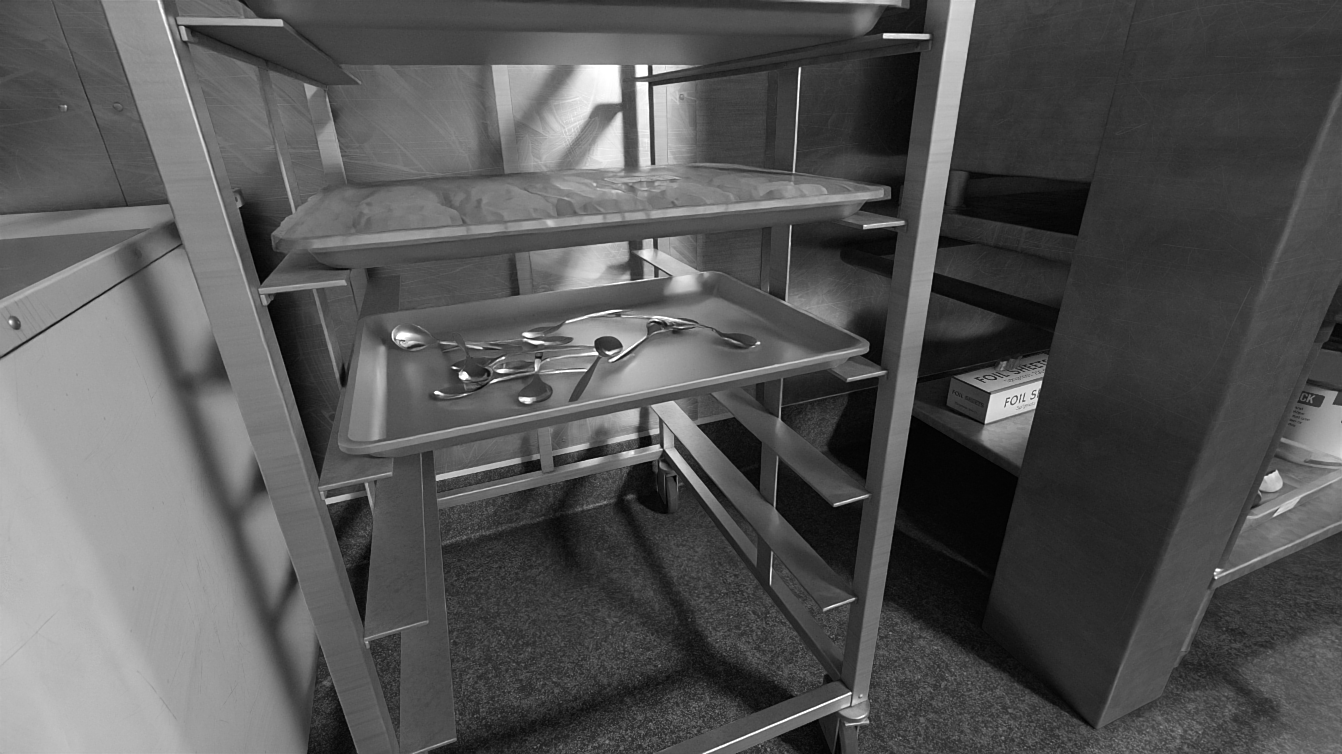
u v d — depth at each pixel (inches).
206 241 12.96
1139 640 30.90
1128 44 26.15
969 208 46.85
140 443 17.83
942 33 17.86
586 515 52.17
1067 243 37.12
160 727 16.45
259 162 35.62
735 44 19.61
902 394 22.58
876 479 24.32
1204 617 40.33
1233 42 22.87
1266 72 22.14
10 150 31.53
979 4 40.58
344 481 16.49
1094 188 28.47
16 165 31.82
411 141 38.10
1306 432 42.20
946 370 63.92
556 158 41.69
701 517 51.54
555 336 26.06
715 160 46.13
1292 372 26.49
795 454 27.68
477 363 23.46
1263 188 22.77
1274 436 30.20
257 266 37.48
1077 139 36.10
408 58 21.41
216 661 20.41
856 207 20.31
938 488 54.60
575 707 35.32
